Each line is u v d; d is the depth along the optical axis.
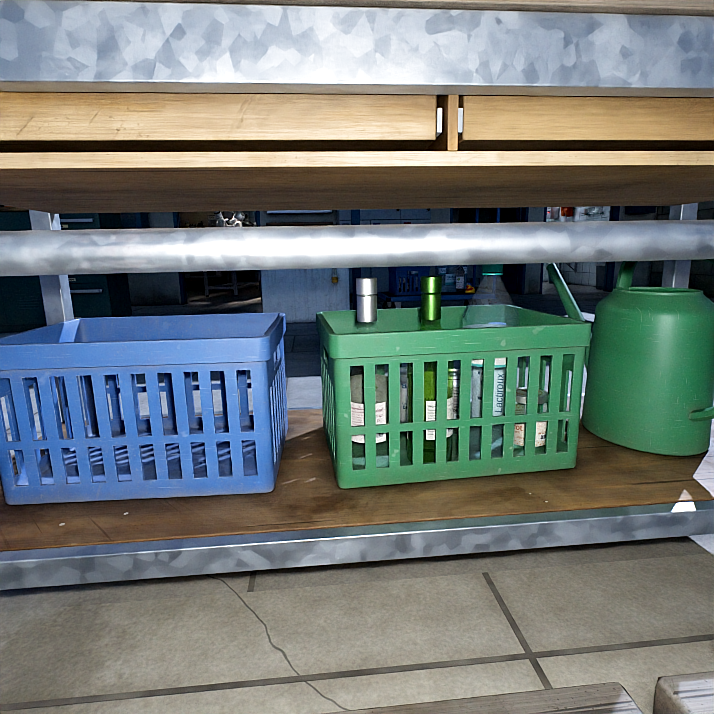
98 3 0.452
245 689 0.623
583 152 0.560
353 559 0.615
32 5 0.448
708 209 5.391
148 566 0.590
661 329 0.791
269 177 0.601
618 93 0.534
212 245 0.442
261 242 0.446
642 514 0.644
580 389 0.750
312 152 0.532
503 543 0.631
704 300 0.794
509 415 0.740
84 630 0.728
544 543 0.637
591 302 5.128
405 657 0.667
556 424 0.755
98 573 0.585
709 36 0.512
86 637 0.714
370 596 0.788
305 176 0.599
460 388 0.718
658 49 0.509
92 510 0.680
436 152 0.544
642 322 0.809
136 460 0.694
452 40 0.489
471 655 0.668
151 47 0.464
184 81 0.473
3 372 0.656
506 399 0.733
